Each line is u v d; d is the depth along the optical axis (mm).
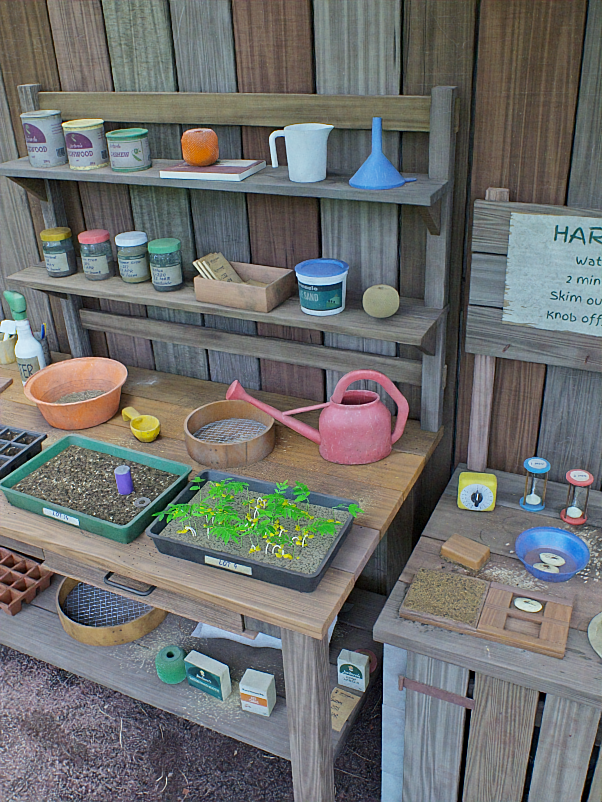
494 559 1623
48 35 1928
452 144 1571
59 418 1953
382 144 1685
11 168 1920
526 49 1474
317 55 1656
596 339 1608
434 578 1550
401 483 1710
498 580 1565
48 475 1729
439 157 1578
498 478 1882
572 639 1417
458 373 1930
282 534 1435
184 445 1893
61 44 1923
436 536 1698
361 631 2045
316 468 1778
